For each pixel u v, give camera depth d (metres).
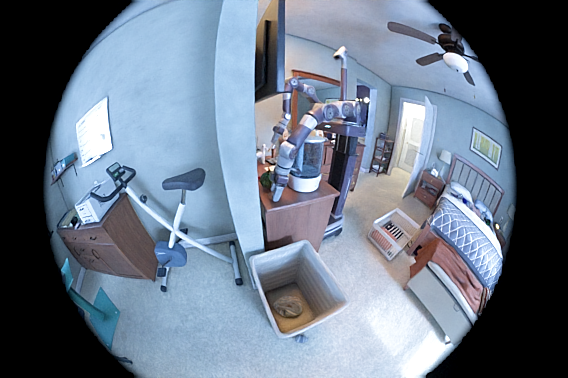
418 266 0.628
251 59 0.284
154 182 0.810
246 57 0.276
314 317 0.694
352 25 0.616
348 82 1.713
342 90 0.813
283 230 0.742
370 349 0.340
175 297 0.696
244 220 0.556
